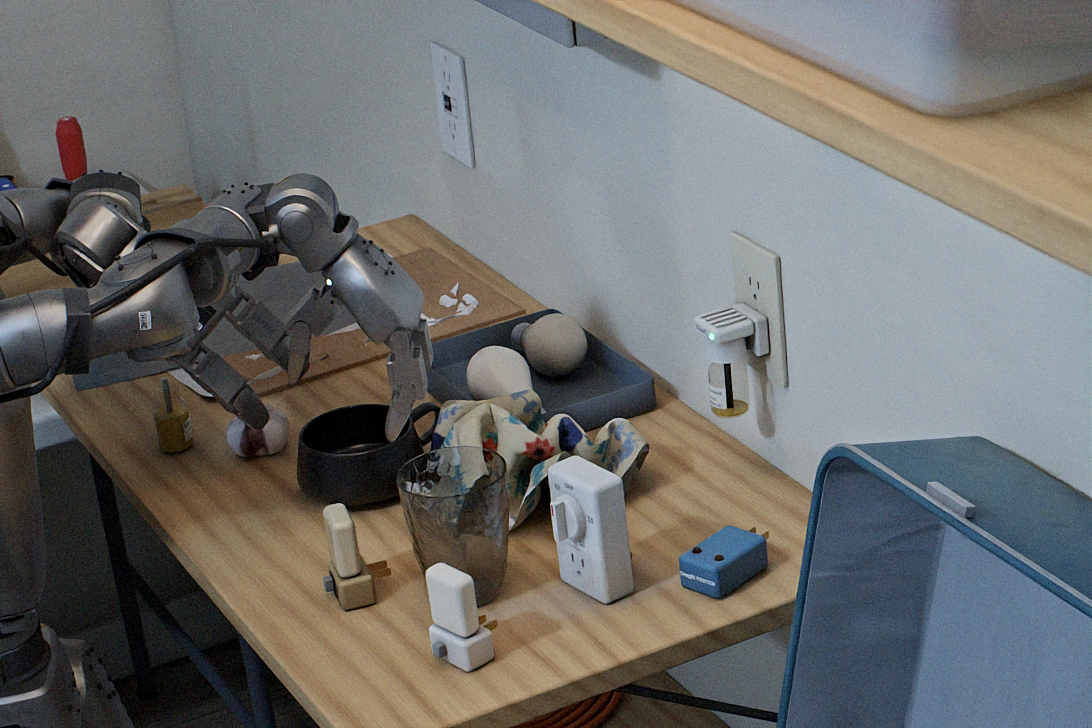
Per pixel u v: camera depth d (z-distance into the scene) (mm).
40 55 3130
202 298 1908
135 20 3194
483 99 2420
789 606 1931
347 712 1794
